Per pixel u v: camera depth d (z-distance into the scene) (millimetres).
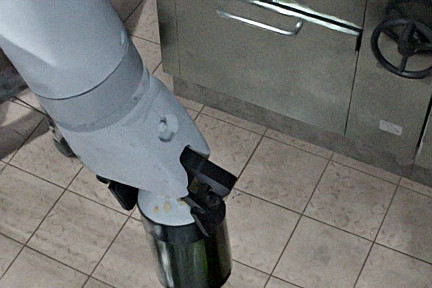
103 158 568
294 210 2111
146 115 515
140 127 515
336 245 2036
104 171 598
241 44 2002
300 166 2206
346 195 2138
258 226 2081
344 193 2143
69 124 508
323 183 2166
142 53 2513
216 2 1901
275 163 2215
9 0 414
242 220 2094
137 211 2120
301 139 2263
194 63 2148
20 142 2286
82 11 444
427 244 2028
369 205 2115
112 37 475
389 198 2128
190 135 558
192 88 2327
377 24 1736
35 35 437
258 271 1993
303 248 2033
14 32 435
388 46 1768
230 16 1853
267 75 2043
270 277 1981
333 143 2208
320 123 2085
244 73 2081
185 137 553
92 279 1987
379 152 2142
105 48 471
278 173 2192
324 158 2223
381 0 1679
